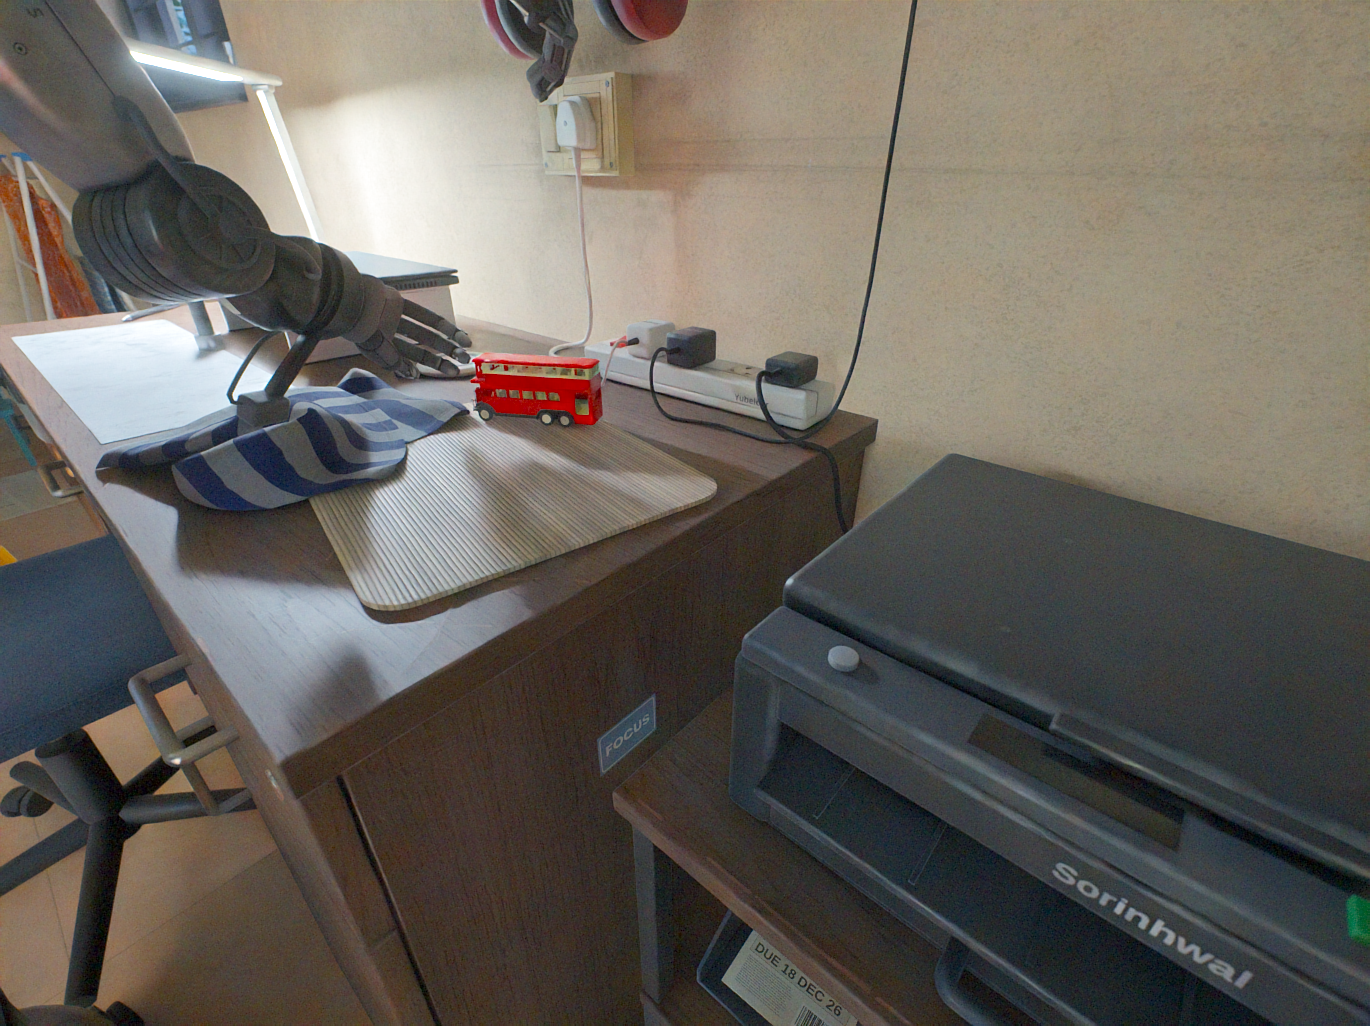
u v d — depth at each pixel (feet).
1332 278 1.294
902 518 1.356
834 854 1.099
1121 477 1.676
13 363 2.526
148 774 3.249
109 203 1.059
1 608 2.685
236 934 2.952
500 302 3.262
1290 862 0.726
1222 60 1.284
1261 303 1.376
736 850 1.207
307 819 0.938
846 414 2.060
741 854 1.200
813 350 2.148
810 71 1.820
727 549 1.617
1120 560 1.212
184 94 6.462
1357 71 1.179
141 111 1.008
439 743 1.079
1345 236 1.262
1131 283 1.511
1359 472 1.373
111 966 2.835
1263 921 0.673
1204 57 1.299
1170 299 1.474
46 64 0.920
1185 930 0.726
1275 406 1.423
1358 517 1.401
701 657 1.698
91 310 7.290
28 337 2.901
